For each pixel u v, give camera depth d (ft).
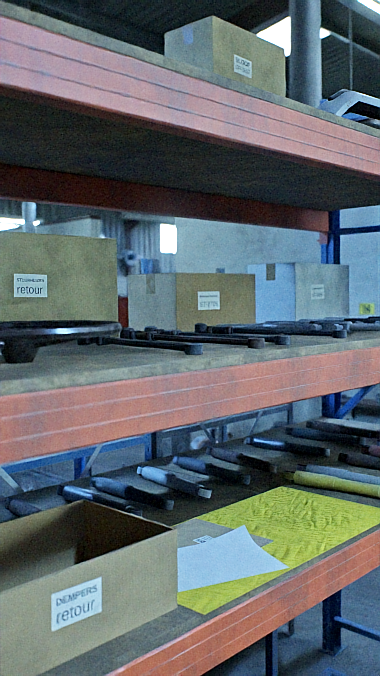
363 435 9.436
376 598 13.321
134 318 7.886
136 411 3.841
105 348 5.223
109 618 3.968
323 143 5.159
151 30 31.796
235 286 7.980
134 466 8.103
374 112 6.464
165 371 4.022
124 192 7.780
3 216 38.321
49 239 6.171
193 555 5.220
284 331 6.220
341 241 19.294
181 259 23.737
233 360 4.476
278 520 6.069
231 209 9.162
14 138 5.612
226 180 7.840
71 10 28.361
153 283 7.603
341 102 5.565
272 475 7.600
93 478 7.127
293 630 11.972
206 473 7.607
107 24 29.774
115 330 4.025
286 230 20.590
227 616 4.478
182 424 4.117
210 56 7.832
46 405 3.398
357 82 41.155
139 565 4.131
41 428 3.380
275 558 5.193
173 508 6.473
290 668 10.869
